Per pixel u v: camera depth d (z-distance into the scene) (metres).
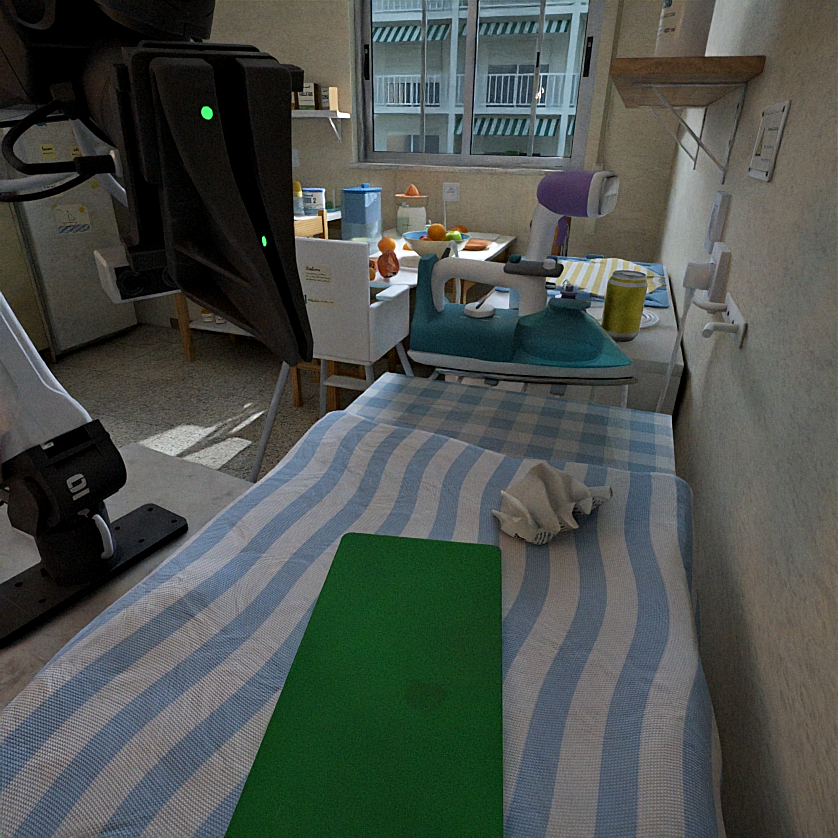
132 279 0.325
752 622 0.409
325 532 0.455
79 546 0.521
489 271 0.755
